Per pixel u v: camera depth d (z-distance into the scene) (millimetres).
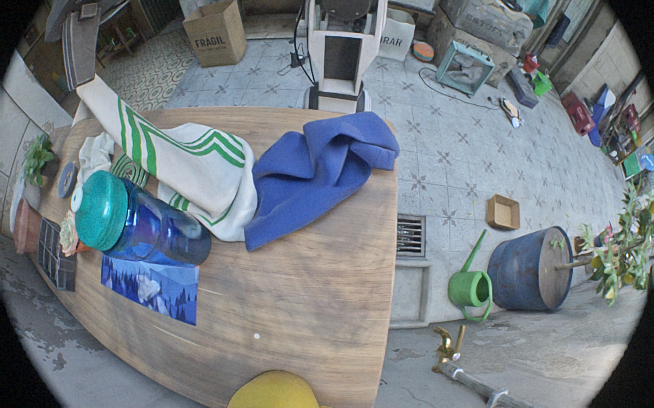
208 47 1373
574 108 1594
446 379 337
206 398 194
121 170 284
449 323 917
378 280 272
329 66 526
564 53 1364
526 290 718
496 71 1447
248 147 302
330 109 593
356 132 279
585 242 754
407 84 1542
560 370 144
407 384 348
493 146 1390
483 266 1089
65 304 195
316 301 261
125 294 238
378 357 234
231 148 323
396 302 998
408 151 1330
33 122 251
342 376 224
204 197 224
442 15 1397
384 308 259
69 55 50
